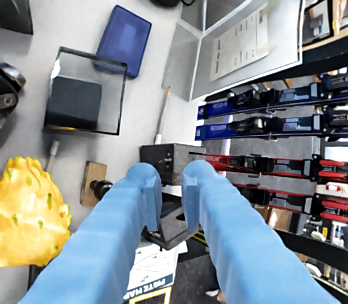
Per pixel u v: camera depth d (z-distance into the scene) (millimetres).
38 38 195
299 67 633
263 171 777
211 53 322
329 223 2213
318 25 4332
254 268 59
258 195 784
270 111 900
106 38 242
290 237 662
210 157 1111
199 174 160
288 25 181
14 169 153
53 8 203
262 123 804
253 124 803
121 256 81
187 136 361
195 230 268
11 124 186
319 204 540
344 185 4414
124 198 130
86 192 237
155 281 305
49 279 55
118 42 254
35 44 194
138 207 133
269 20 207
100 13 240
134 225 115
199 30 369
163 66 320
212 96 1284
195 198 145
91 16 233
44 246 145
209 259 1762
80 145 243
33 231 139
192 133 369
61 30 210
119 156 280
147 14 291
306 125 662
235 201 116
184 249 1104
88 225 93
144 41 281
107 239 81
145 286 292
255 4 235
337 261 521
